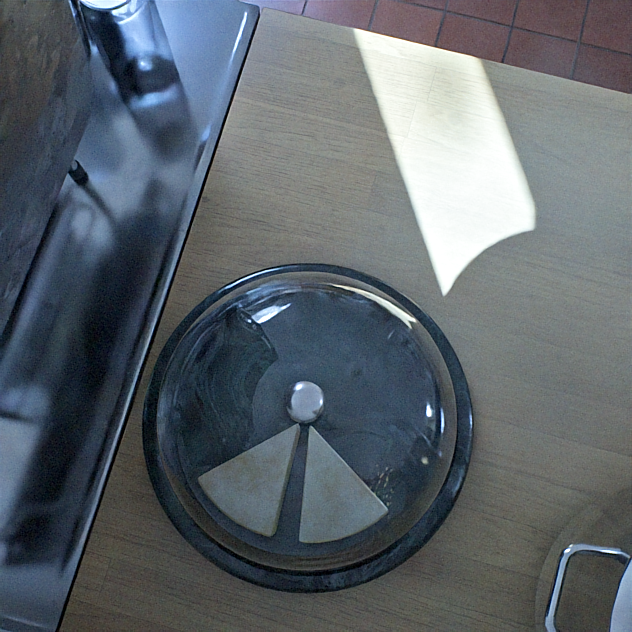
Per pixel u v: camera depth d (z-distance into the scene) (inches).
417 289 29.85
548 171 30.84
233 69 31.91
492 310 29.65
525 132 31.20
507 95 31.55
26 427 28.91
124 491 28.32
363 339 28.53
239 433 27.84
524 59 70.98
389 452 27.65
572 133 31.17
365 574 26.77
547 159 30.94
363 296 28.98
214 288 29.93
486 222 30.40
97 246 30.40
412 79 31.74
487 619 27.28
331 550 26.95
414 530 27.10
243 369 28.33
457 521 28.00
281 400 28.08
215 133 31.31
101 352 29.50
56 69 20.69
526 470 28.36
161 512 28.15
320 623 27.30
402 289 29.86
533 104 31.46
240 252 30.23
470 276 29.94
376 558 26.90
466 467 27.57
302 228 30.42
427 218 30.46
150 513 28.15
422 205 30.58
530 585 27.51
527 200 30.58
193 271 30.08
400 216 30.49
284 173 30.91
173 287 29.95
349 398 28.07
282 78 31.80
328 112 31.46
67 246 30.41
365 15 72.08
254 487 25.13
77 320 29.77
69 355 29.48
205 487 25.15
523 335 29.43
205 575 27.68
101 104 31.69
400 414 27.93
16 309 29.88
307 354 28.43
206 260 30.17
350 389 28.14
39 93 20.06
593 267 29.98
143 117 31.55
